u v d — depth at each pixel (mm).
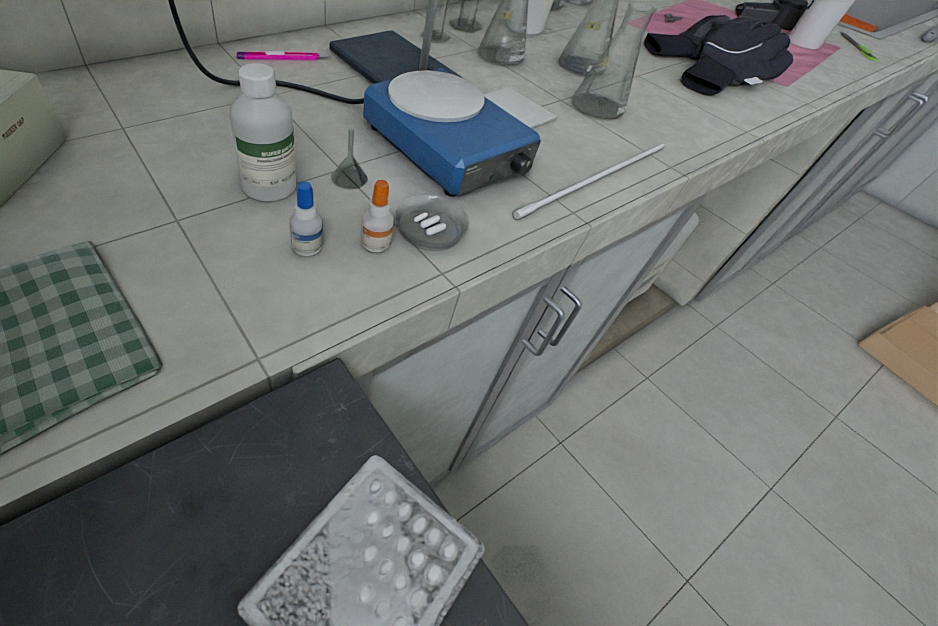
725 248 1413
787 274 1863
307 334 424
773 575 1150
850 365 1592
